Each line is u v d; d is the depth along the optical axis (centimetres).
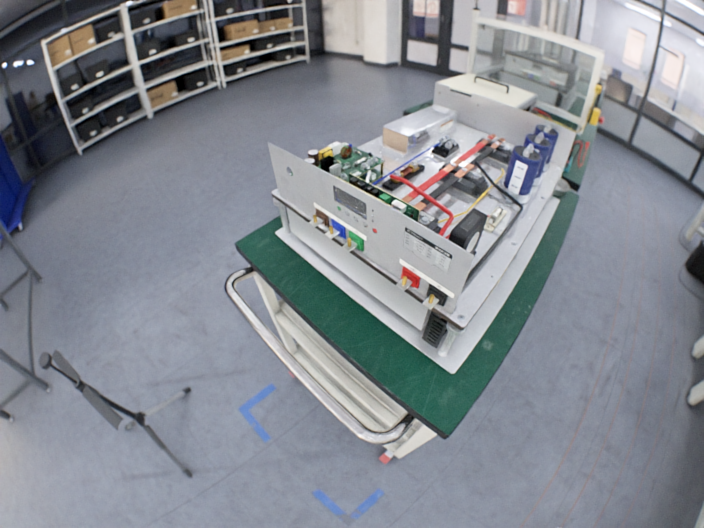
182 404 106.8
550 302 140.4
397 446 81.0
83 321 133.0
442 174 58.4
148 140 323.8
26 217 221.8
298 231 64.5
